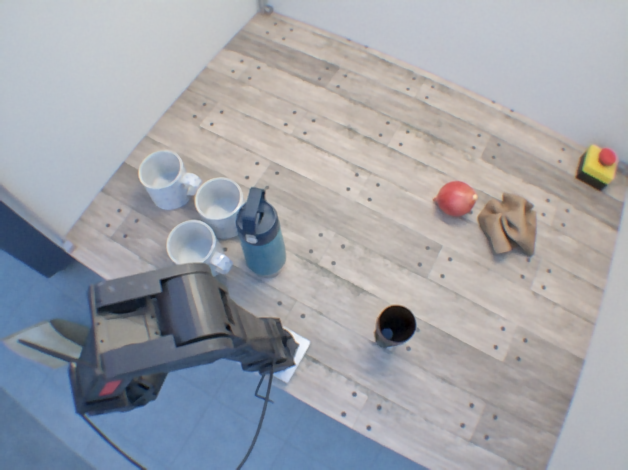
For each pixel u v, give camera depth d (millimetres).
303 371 746
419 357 755
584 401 675
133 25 742
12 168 645
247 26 1077
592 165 854
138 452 1418
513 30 801
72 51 647
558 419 705
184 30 881
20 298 1634
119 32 720
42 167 707
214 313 384
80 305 1628
